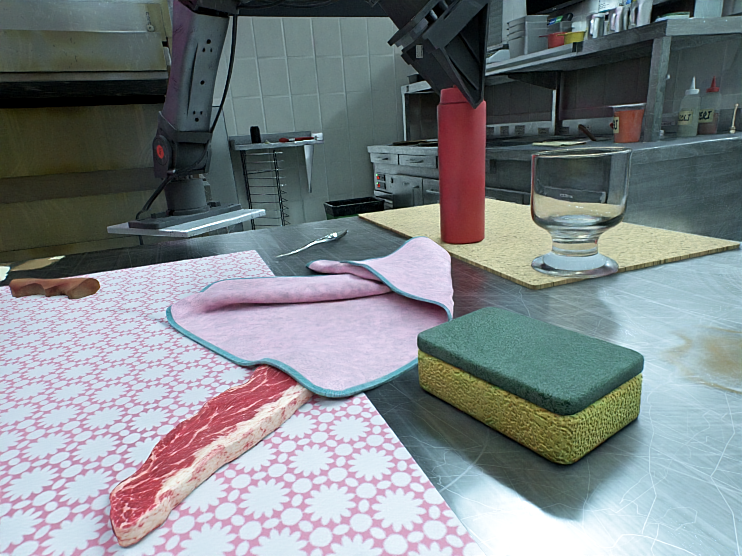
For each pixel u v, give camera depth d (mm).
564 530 178
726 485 194
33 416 279
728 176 1888
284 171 3683
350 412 257
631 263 457
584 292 405
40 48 1081
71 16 1460
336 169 3822
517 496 194
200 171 852
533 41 2559
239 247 662
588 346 242
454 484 203
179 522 193
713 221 1921
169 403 280
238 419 240
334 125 3734
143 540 186
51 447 249
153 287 505
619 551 169
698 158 1811
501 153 2285
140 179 1624
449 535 177
